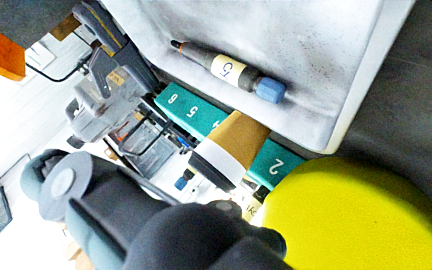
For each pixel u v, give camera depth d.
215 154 0.204
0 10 0.283
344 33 0.102
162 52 0.276
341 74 0.123
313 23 0.109
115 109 0.581
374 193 0.143
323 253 0.178
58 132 4.221
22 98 3.659
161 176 3.024
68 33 0.603
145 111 2.692
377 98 0.124
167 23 0.226
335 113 0.152
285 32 0.126
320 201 0.168
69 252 2.540
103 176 0.055
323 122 0.159
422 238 0.130
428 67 0.092
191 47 0.207
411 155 0.142
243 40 0.160
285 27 0.123
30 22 0.309
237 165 0.206
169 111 0.391
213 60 0.190
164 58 0.271
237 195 2.176
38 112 3.944
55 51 3.678
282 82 0.169
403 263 0.140
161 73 0.450
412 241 0.134
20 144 3.967
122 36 0.351
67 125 4.246
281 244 0.075
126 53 0.373
